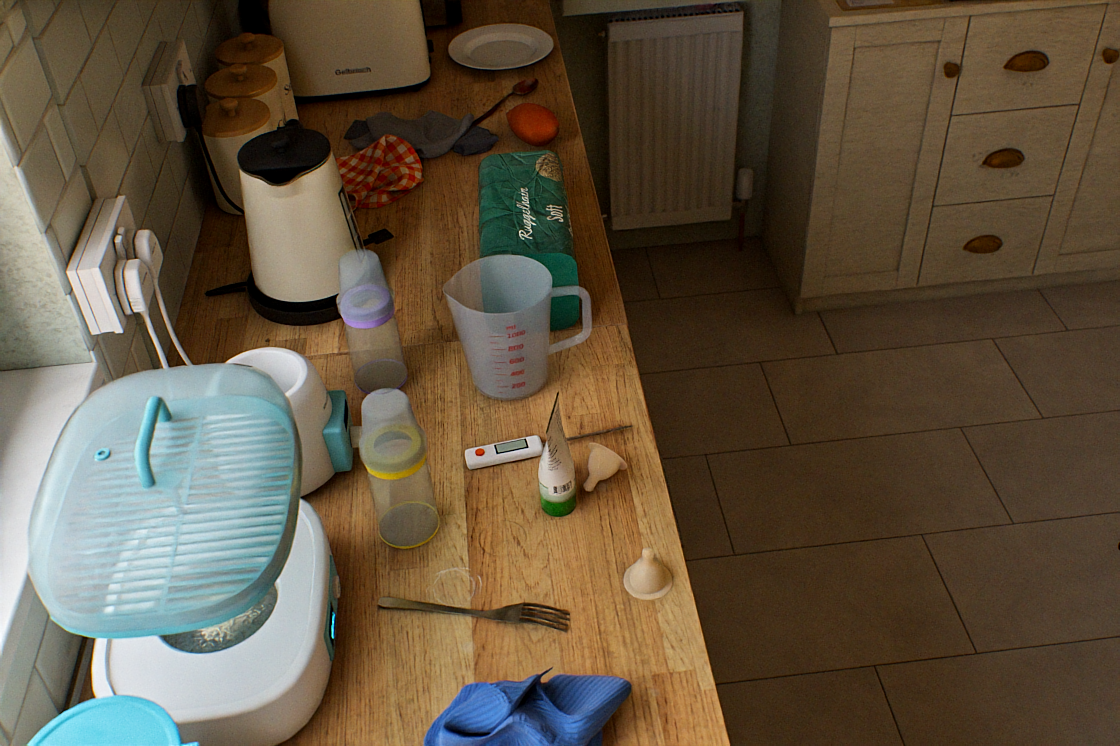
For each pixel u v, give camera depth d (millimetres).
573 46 2805
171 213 1565
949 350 2813
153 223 1476
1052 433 2571
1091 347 2798
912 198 2720
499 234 1427
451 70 2081
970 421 2614
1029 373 2734
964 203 2751
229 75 1772
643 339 2897
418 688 1060
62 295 1176
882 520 2392
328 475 1257
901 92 2539
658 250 3204
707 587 2274
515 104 1966
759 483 2490
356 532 1214
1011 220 2795
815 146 2620
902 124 2593
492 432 1326
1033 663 2106
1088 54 2520
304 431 1205
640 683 1054
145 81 1495
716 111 2860
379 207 1722
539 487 1209
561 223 1447
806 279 2845
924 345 2833
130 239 1246
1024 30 2465
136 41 1483
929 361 2784
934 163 2662
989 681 2080
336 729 1030
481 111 1951
